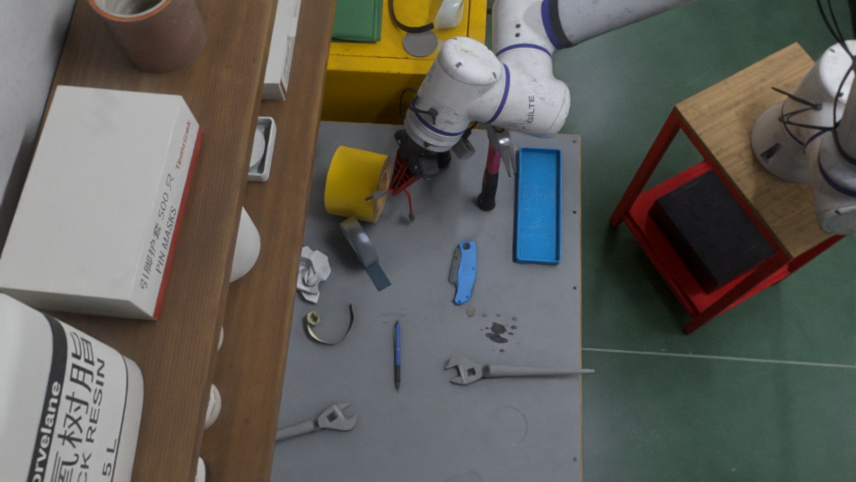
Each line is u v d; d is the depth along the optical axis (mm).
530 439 1384
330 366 1438
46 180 655
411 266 1510
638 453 2141
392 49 1591
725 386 2206
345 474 1366
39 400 479
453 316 1471
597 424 2172
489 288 1490
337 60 1583
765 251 2092
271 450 933
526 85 1152
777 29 2657
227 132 750
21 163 738
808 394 2194
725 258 2086
